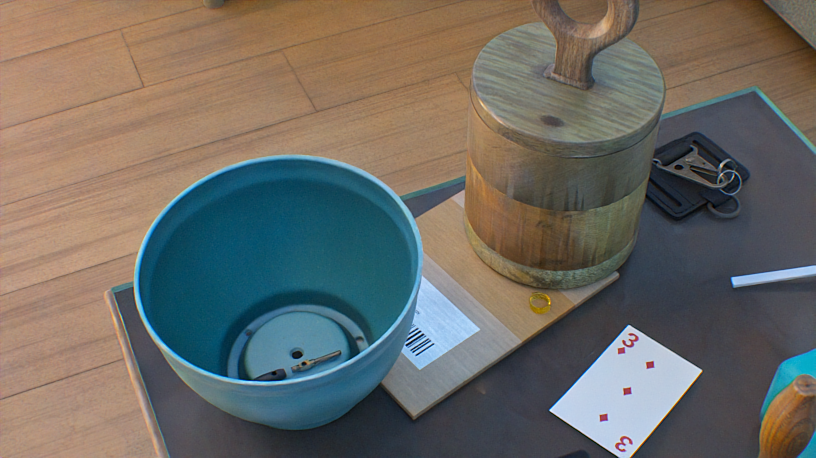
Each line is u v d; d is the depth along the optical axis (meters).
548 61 0.701
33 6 1.723
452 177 1.469
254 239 0.711
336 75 1.608
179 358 0.588
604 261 0.737
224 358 0.704
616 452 0.669
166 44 1.655
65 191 1.447
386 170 1.477
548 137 0.653
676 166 0.825
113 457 1.179
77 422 1.208
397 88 1.589
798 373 0.631
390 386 0.697
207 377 0.583
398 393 0.693
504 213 0.711
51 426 1.204
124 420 1.211
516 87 0.683
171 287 0.671
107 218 1.415
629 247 0.753
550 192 0.681
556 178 0.672
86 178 1.464
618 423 0.683
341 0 1.730
